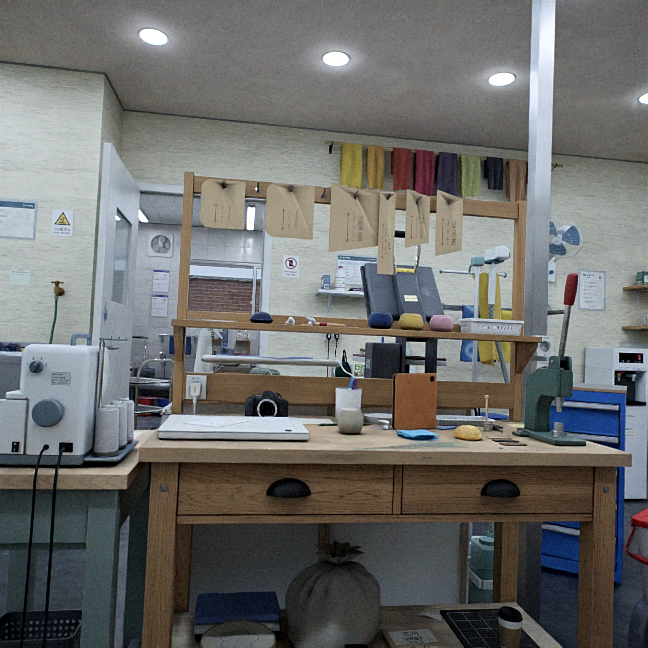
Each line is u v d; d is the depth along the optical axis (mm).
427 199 1882
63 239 3288
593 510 1377
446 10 2601
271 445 1271
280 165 4037
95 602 1190
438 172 4085
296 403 1855
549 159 1984
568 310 1478
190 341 7463
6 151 3257
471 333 1769
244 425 1408
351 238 1836
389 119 3861
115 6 2678
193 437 1290
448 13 2623
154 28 2852
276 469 1263
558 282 4339
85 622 1186
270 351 3978
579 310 4358
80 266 3297
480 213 1926
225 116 3928
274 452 1235
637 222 4463
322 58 3073
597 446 1454
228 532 1823
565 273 4351
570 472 1372
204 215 1766
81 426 1225
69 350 1227
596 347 4187
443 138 4165
